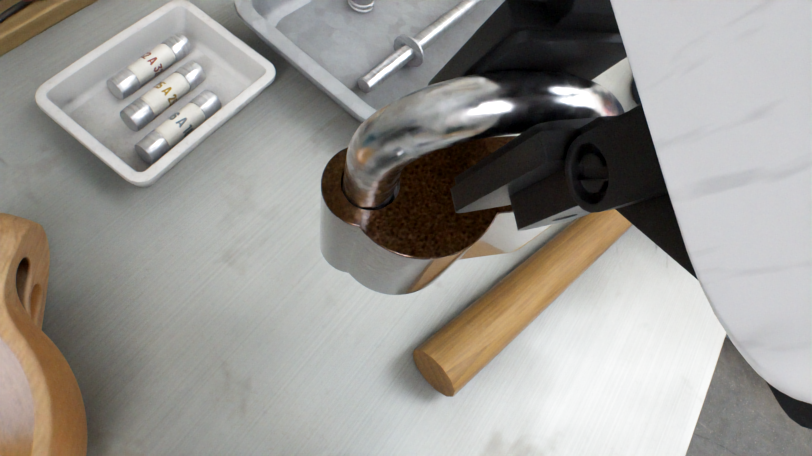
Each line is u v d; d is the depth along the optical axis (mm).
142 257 269
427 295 334
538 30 102
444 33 441
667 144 56
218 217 298
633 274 413
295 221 318
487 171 110
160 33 322
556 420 331
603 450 335
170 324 261
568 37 106
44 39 293
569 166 94
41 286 218
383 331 311
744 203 50
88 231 261
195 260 281
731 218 52
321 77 339
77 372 230
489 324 309
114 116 292
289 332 287
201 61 335
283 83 358
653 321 400
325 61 378
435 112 104
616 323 385
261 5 361
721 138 51
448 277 346
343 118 366
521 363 340
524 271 340
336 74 377
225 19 360
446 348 293
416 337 318
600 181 89
